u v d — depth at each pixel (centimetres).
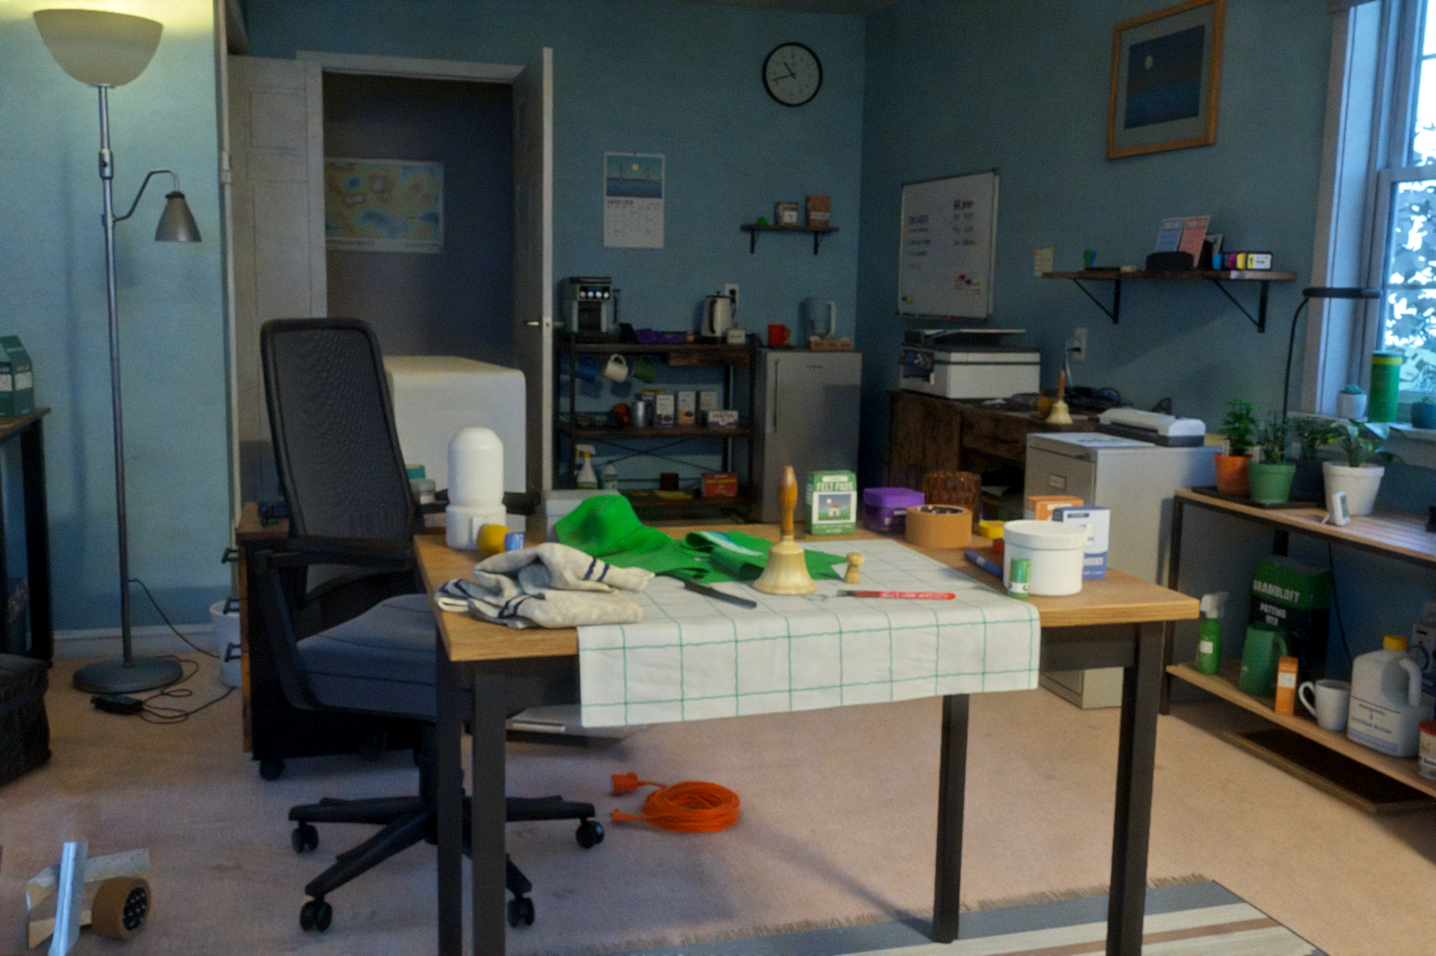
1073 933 239.4
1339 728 311.5
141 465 396.1
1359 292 314.7
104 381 390.1
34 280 381.3
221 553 405.9
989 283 535.6
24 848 266.9
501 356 768.4
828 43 651.9
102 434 391.9
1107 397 441.8
